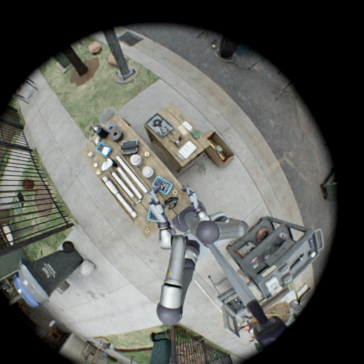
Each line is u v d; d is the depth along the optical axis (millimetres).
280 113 1175
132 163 746
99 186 1667
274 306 1637
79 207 1760
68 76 1453
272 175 1366
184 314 1867
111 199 1672
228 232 406
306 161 1217
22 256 2092
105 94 1462
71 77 1445
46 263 1229
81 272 1608
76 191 1728
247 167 1392
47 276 1117
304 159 1220
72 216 1813
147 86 1374
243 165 1405
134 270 1805
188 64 1244
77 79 1442
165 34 1145
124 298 1950
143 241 1706
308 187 1272
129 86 1408
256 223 1479
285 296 1570
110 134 752
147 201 841
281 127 1216
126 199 856
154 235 1674
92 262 1895
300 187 1302
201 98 1328
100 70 1376
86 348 2507
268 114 1219
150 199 485
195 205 678
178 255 393
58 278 1237
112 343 2433
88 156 844
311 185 1255
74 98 1518
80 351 2327
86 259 1904
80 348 2418
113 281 1904
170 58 1253
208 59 1181
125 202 828
